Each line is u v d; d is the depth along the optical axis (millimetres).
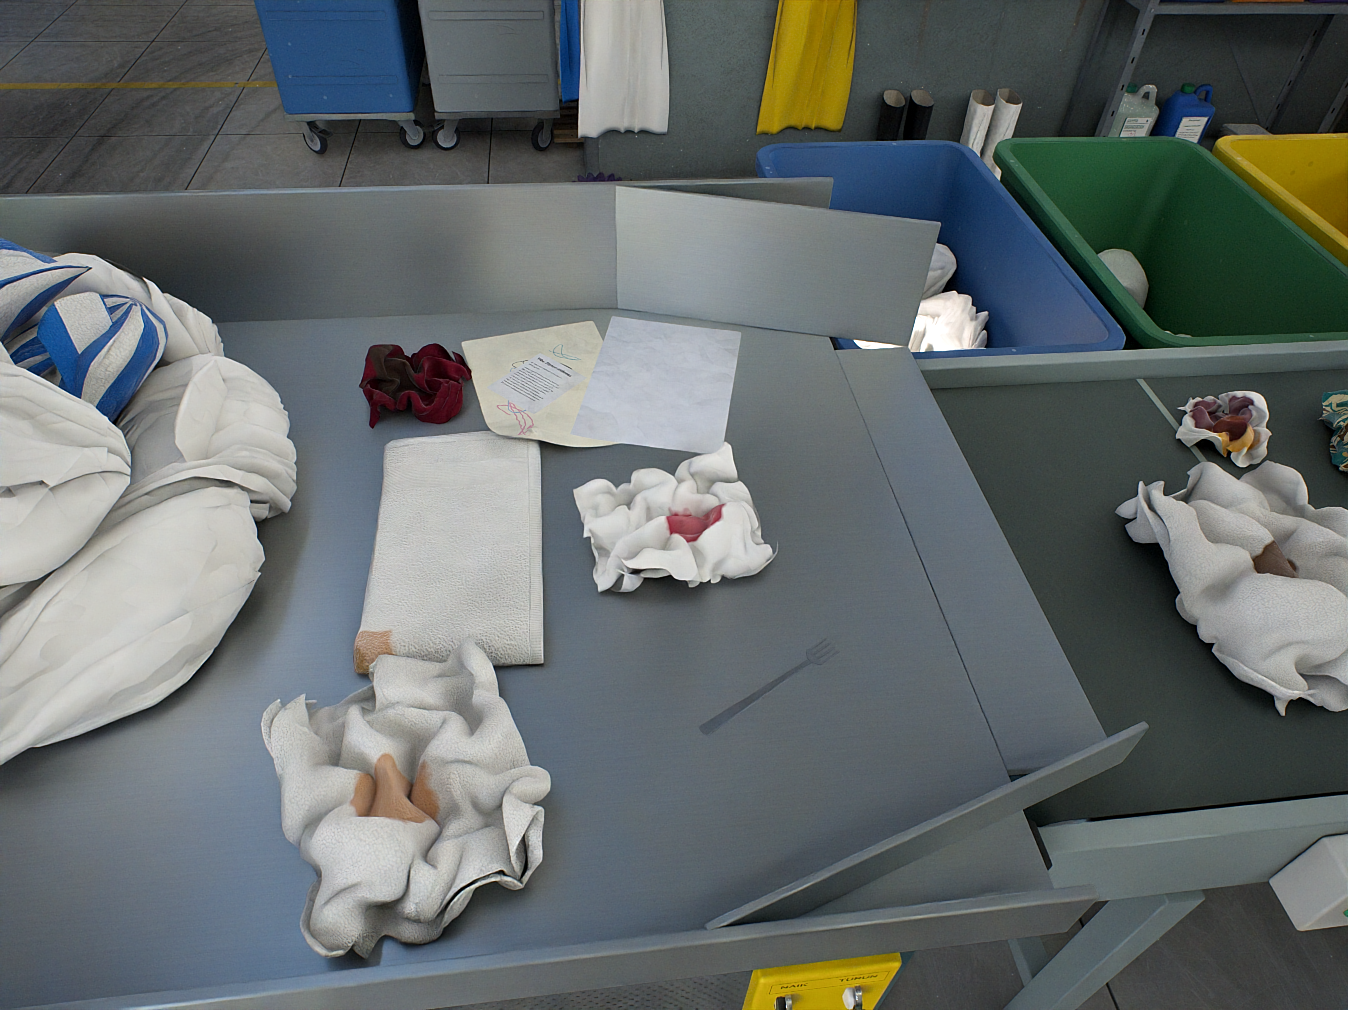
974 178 2161
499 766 833
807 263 1334
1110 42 3635
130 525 861
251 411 1056
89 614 824
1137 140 2297
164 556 862
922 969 1622
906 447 1236
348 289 1373
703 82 3551
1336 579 1124
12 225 1242
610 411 1266
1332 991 1621
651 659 973
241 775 862
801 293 1371
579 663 966
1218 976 1632
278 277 1345
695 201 1297
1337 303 1865
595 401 1280
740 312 1415
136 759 869
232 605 918
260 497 1031
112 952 747
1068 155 2299
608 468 1185
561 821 841
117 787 848
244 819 831
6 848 804
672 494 1079
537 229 1341
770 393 1310
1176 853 950
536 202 1310
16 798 837
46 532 782
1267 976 1635
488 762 819
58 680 828
